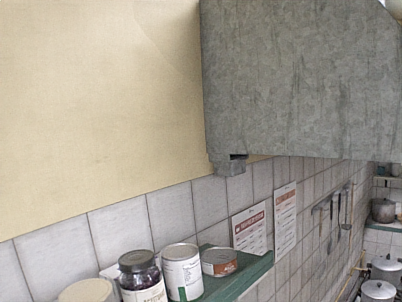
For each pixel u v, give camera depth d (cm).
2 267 38.7
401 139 54.4
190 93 71.4
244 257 75.4
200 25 69.2
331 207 172.8
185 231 77.4
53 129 43.9
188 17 65.4
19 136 38.9
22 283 42.0
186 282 53.8
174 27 62.5
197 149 77.0
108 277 52.3
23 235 41.7
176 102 67.9
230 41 66.5
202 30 69.4
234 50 66.8
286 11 57.5
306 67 59.6
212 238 87.7
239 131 72.9
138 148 60.8
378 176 292.6
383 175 297.3
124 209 59.9
